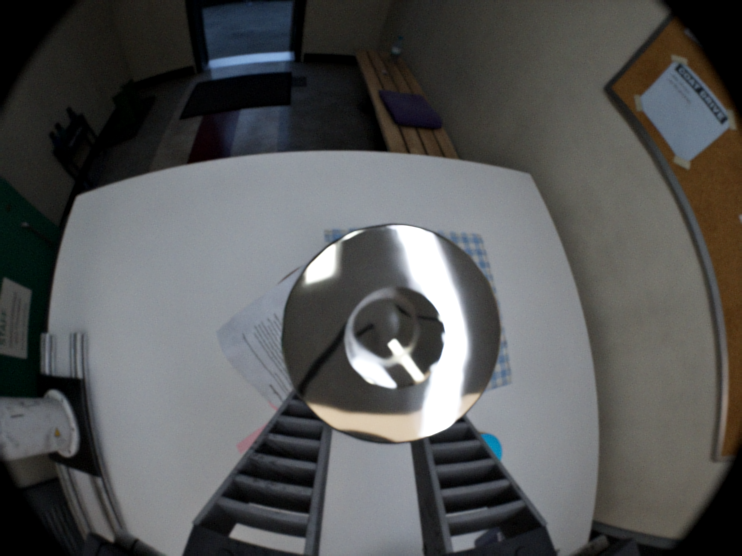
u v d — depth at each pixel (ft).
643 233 1.248
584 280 1.924
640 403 1.205
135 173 3.784
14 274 0.935
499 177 2.006
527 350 1.511
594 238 1.762
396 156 1.780
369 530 0.962
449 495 0.168
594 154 1.556
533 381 1.450
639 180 1.182
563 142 1.857
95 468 0.585
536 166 2.291
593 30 0.926
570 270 1.881
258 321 1.005
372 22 5.019
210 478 0.890
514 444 1.281
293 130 4.914
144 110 4.246
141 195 1.252
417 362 0.220
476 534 1.025
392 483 1.087
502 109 2.528
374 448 1.138
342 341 0.178
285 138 4.794
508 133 2.561
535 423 1.355
